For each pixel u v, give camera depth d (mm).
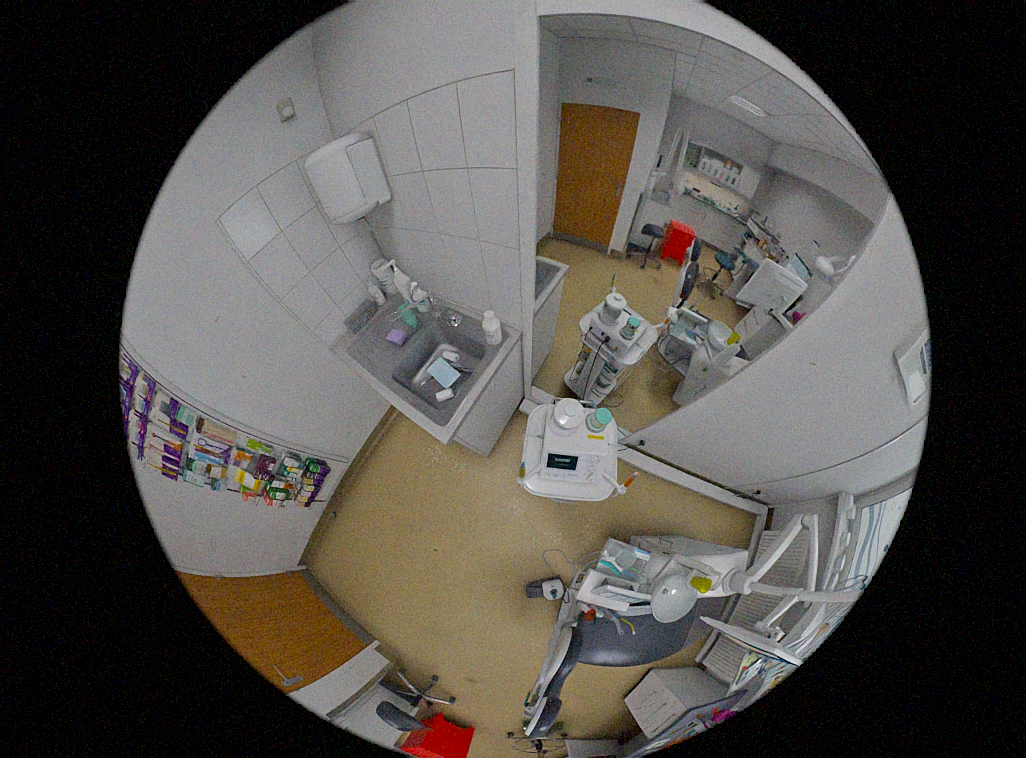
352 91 230
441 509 1346
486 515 1337
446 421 773
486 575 1111
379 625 765
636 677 486
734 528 1098
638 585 600
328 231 681
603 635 627
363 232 686
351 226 775
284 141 238
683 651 549
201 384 286
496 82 229
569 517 1324
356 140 366
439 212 631
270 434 695
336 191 446
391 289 1100
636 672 525
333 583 886
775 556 395
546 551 1204
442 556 1167
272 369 662
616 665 455
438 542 1219
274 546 635
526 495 1412
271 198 352
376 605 870
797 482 648
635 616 644
